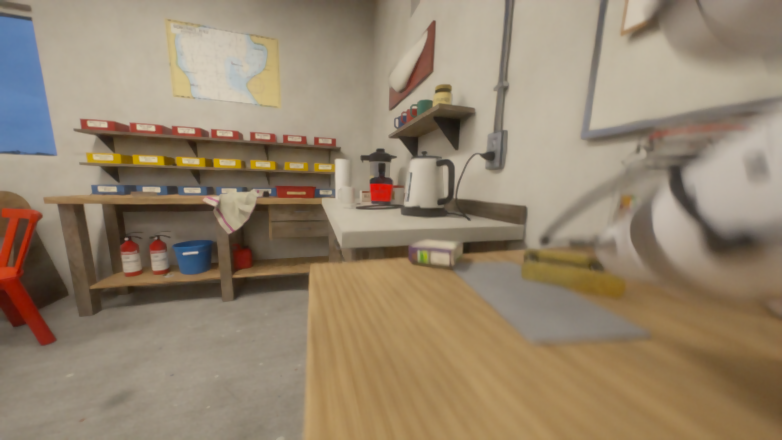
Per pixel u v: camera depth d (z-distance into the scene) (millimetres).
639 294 311
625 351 200
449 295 295
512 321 236
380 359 184
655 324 242
